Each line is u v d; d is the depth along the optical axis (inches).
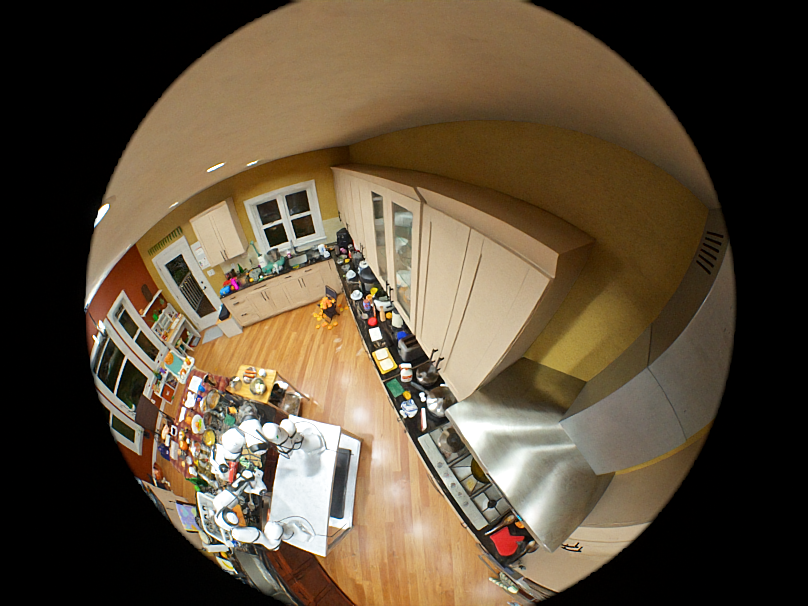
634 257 11.75
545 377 26.57
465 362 32.10
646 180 6.53
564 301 23.34
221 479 24.58
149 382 41.53
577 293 20.95
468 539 37.26
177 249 65.65
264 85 4.66
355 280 101.31
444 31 2.40
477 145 26.13
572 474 12.80
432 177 36.00
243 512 18.86
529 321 18.09
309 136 34.39
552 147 15.53
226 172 42.38
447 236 25.57
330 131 33.95
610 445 9.73
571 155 13.89
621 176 9.40
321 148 83.97
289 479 33.83
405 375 57.98
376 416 83.24
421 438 47.96
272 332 116.49
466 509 31.24
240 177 71.81
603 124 5.80
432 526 44.25
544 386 24.84
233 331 108.49
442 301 33.01
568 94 4.80
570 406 19.03
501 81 7.12
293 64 3.68
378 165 66.65
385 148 56.08
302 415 79.41
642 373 7.64
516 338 20.26
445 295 31.45
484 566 22.80
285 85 6.04
